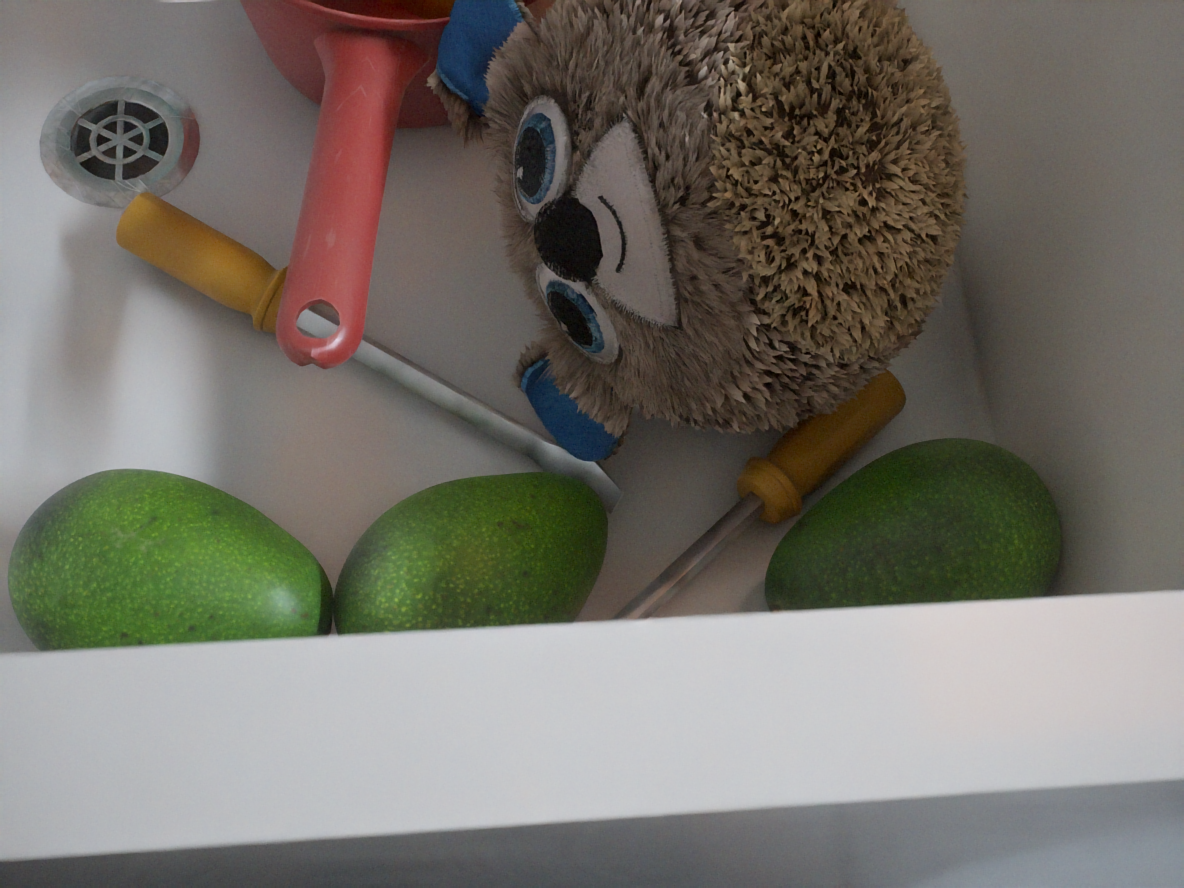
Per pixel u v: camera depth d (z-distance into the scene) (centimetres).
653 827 24.9
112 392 56.9
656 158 45.6
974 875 36.9
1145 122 47.6
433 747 23.7
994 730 24.6
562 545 50.3
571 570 50.4
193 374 57.5
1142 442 48.2
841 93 46.0
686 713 24.3
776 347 47.5
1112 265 49.8
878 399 57.0
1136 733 24.8
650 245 46.3
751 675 24.6
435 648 24.3
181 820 22.9
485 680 24.2
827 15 46.2
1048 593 54.8
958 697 24.8
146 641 47.5
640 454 57.9
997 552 50.4
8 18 62.9
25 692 23.4
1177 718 25.0
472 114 52.1
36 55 62.3
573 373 53.4
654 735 24.1
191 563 47.7
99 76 62.2
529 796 23.5
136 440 56.2
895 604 50.8
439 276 60.1
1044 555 51.4
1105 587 50.7
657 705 24.3
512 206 51.9
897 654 25.0
